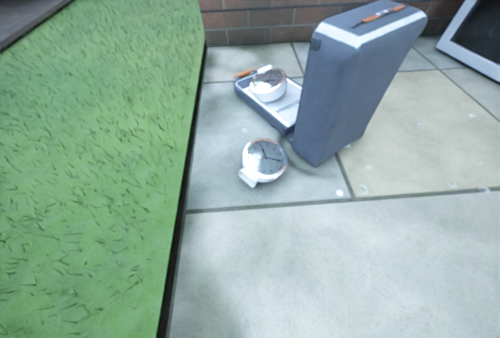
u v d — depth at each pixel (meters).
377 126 0.691
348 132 0.551
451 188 0.545
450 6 1.006
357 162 0.603
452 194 0.537
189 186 0.570
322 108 0.442
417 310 0.391
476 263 0.437
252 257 0.454
